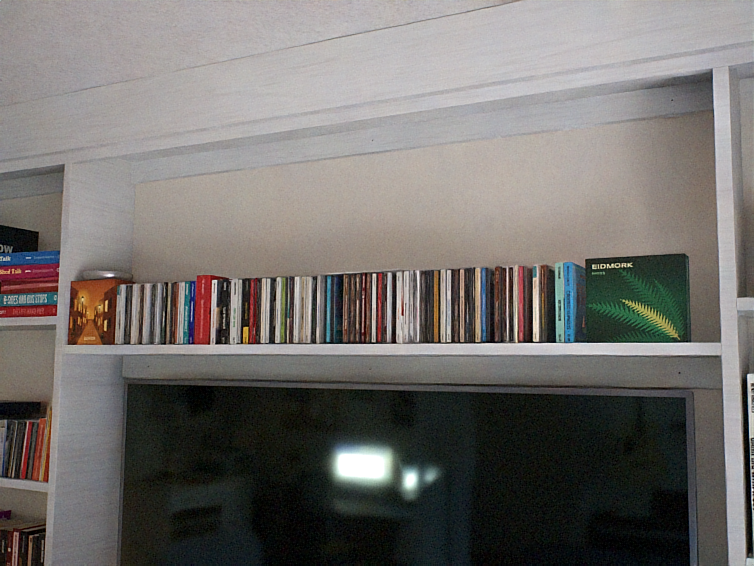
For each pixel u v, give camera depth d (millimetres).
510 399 1380
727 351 1156
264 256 1780
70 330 1775
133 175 1960
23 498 2051
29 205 2146
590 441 1312
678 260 1201
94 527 1825
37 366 2073
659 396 1269
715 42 1185
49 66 1653
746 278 1331
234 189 1836
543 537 1332
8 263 1872
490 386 1398
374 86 1444
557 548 1320
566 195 1483
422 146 1615
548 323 1303
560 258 1477
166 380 1728
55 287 1820
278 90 1540
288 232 1757
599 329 1247
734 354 1151
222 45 1535
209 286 1609
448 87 1376
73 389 1789
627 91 1431
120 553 1742
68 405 1775
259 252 1787
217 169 1842
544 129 1496
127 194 1953
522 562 1344
